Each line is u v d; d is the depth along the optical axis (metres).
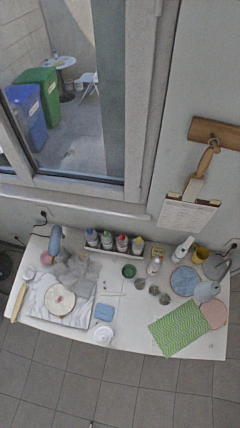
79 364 1.501
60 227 0.994
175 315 0.946
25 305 0.965
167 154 0.571
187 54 0.322
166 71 0.400
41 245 1.137
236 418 1.280
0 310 1.570
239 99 0.372
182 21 0.276
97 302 0.985
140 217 0.887
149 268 0.962
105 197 0.884
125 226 1.047
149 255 1.109
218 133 0.448
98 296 1.001
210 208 0.756
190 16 0.268
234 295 1.779
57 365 1.488
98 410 1.312
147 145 0.614
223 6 0.252
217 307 0.946
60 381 1.419
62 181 0.862
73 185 0.852
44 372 1.450
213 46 0.297
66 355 1.537
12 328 1.630
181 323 0.925
